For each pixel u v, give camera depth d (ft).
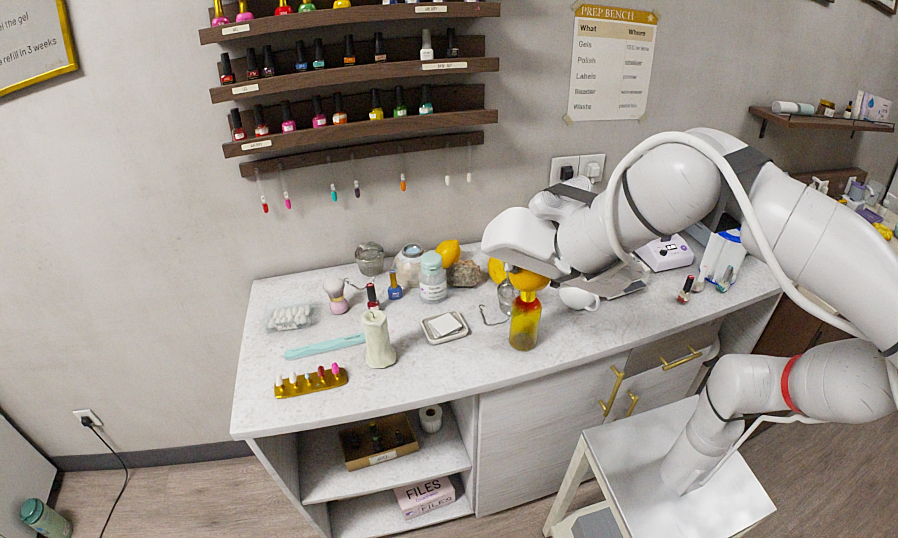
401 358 2.537
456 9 2.308
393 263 3.209
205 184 2.681
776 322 3.680
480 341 2.667
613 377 2.894
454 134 3.067
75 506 3.309
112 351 3.086
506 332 2.736
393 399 2.268
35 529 2.588
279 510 3.858
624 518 2.047
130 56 2.033
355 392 2.300
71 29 1.767
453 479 4.027
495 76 2.947
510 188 3.523
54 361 2.896
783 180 0.821
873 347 0.894
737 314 3.954
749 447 4.368
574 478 2.839
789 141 4.381
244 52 2.313
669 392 3.427
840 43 3.774
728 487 2.116
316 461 3.109
